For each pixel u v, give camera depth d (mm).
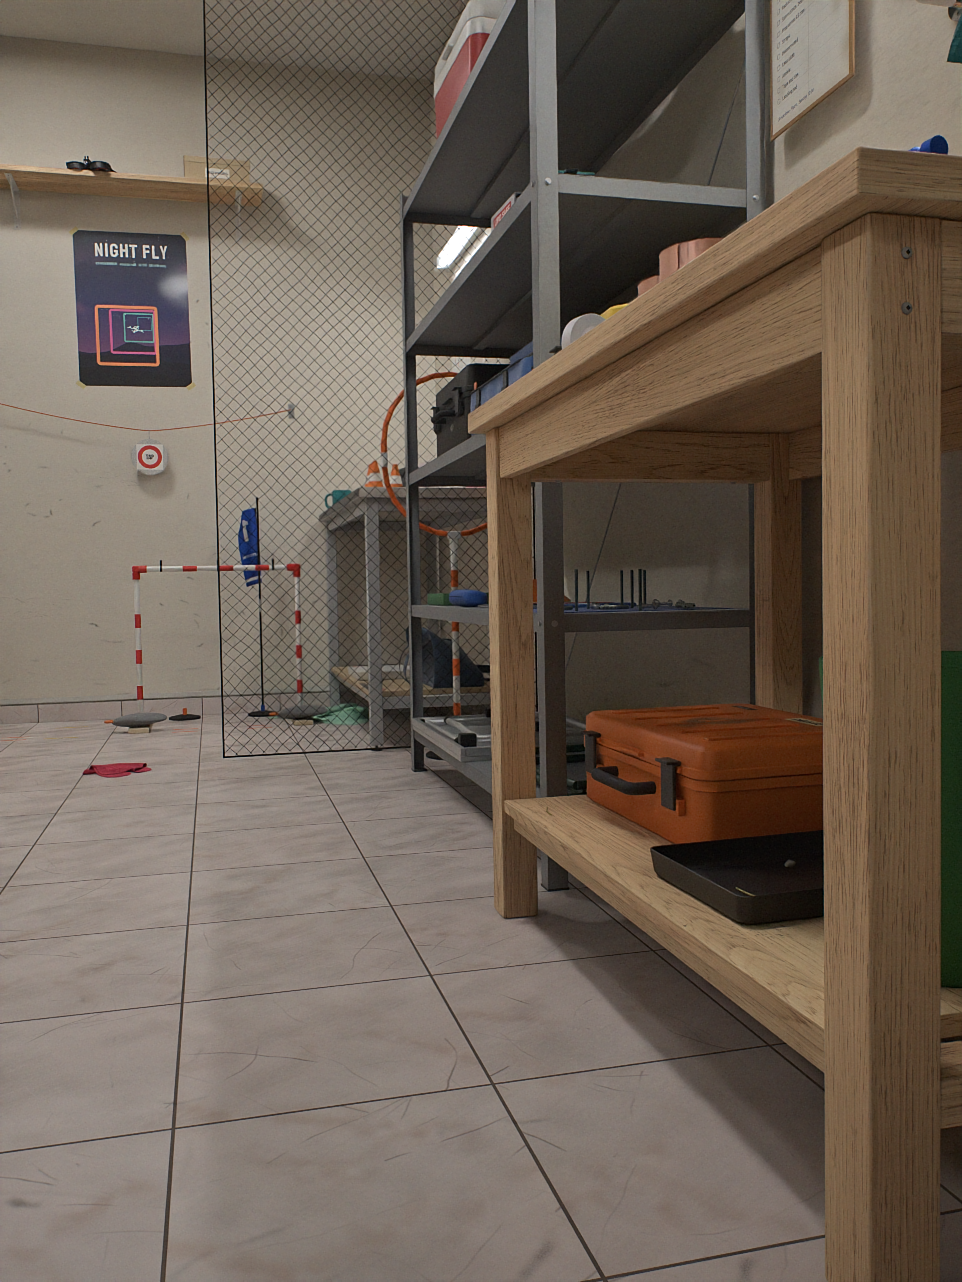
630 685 2437
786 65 1659
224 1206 850
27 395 4021
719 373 872
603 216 1862
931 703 687
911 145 1423
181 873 1856
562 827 1375
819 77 1573
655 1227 812
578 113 2234
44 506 4051
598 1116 983
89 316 4064
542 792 1720
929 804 689
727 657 1974
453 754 2330
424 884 1760
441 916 1587
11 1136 966
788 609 1664
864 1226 697
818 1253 777
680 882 1077
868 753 678
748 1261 769
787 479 1655
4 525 4018
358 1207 845
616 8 1807
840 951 715
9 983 1346
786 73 1660
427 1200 853
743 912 964
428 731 2590
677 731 1317
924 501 680
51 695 4083
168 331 4139
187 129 4128
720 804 1199
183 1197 864
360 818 2273
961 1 1313
